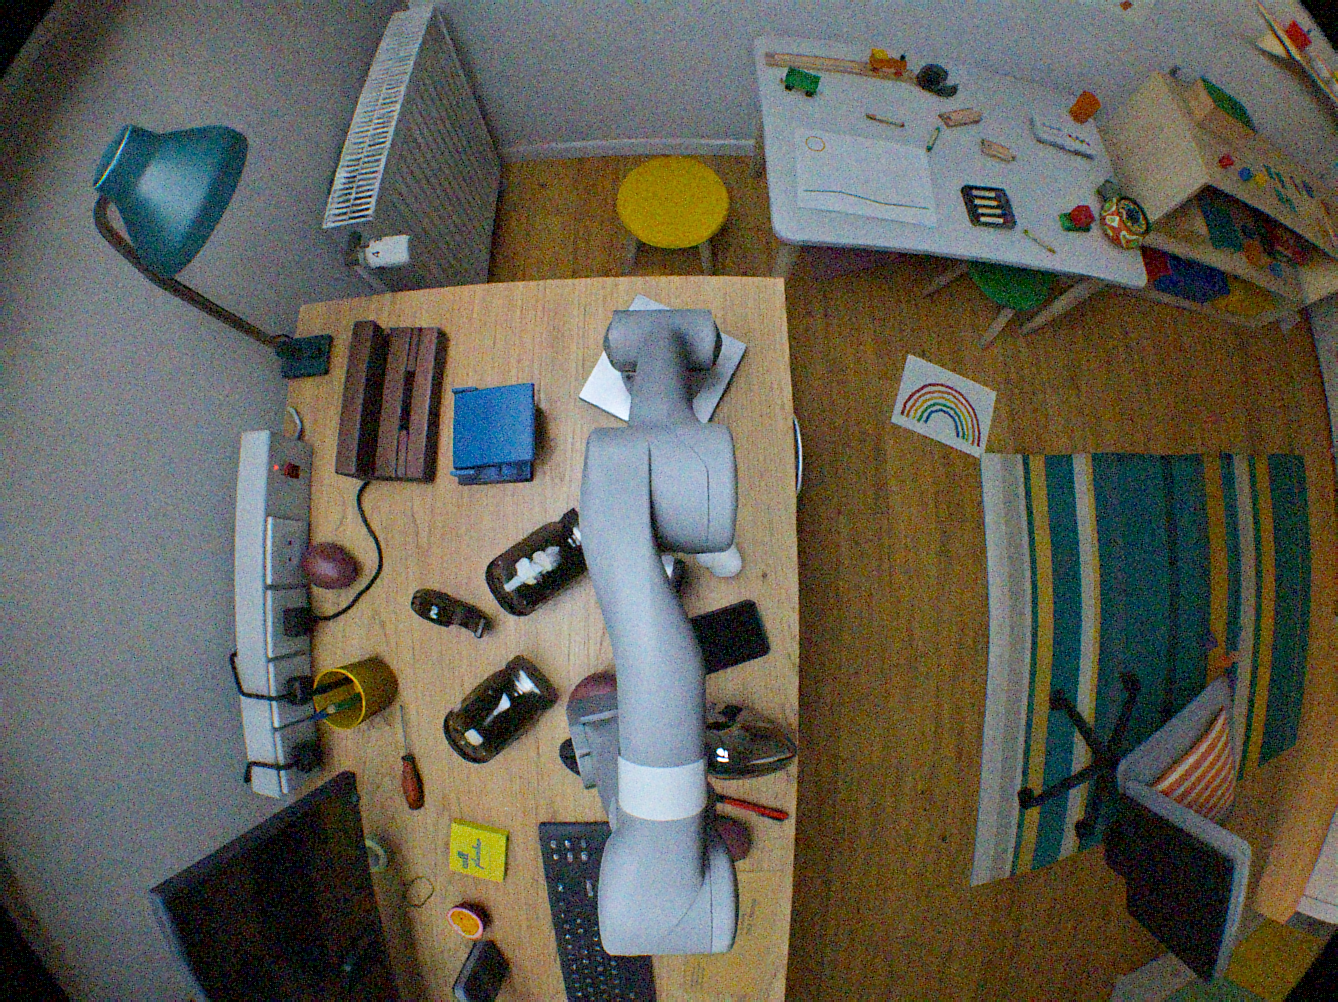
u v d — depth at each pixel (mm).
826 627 1422
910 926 1322
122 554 422
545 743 672
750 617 685
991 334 1434
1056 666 1409
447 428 714
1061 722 1390
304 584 675
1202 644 1418
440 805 659
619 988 614
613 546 245
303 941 363
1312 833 1303
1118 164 1149
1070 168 1052
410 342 684
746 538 705
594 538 252
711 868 254
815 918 1327
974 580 1440
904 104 1055
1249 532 1465
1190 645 1418
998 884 1337
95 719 346
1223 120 785
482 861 636
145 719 422
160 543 484
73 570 348
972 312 1526
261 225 632
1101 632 1421
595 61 1181
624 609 235
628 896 237
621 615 236
